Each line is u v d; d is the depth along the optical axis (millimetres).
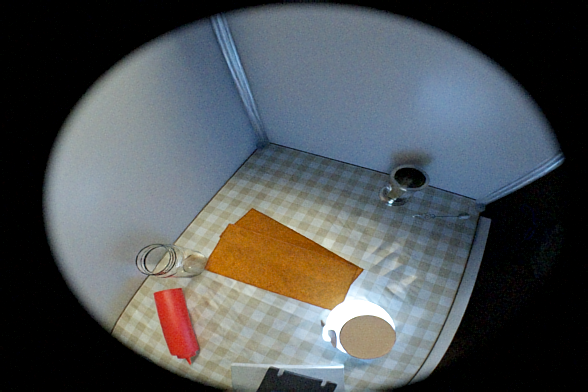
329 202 535
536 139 293
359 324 303
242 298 437
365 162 557
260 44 325
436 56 247
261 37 310
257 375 349
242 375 349
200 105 379
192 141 409
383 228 497
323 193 548
